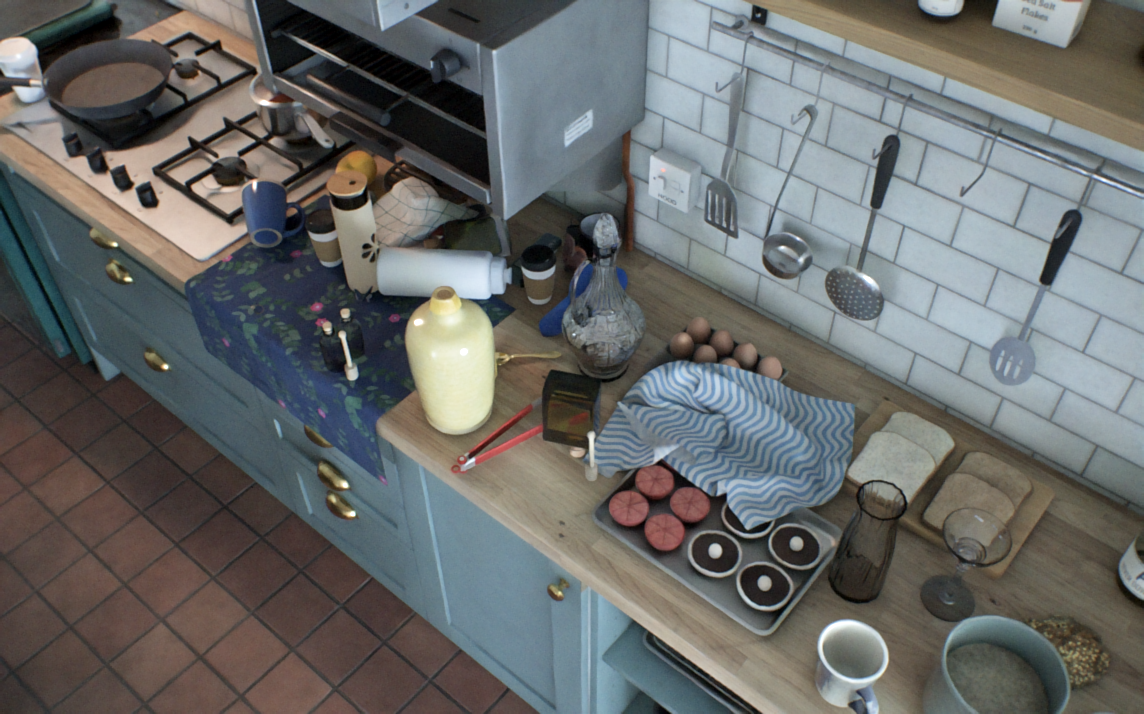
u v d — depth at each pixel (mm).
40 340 3008
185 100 2414
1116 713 1442
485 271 1945
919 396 1828
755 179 1791
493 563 1961
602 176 1957
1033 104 1146
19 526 2769
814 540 1617
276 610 2593
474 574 2057
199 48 2617
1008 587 1576
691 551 1600
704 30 1682
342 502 2292
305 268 2073
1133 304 1463
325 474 2221
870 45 1235
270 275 2060
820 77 1532
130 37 2672
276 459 2450
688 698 1877
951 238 1599
